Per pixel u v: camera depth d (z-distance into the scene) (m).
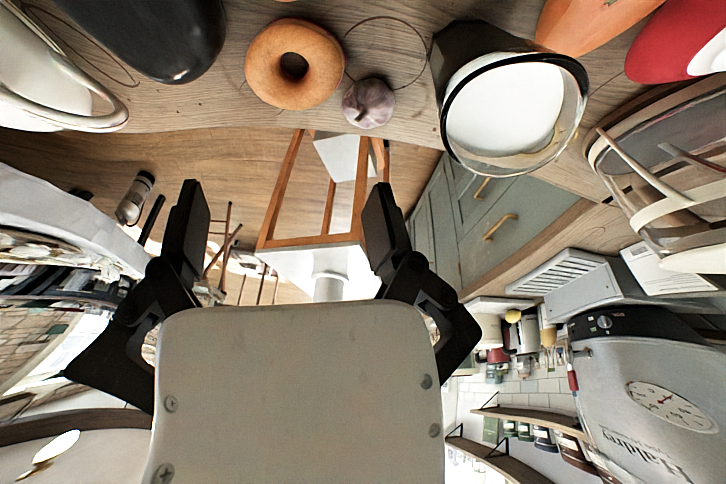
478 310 0.905
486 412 1.165
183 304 0.076
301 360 0.071
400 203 1.822
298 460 0.055
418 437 0.067
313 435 0.060
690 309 0.471
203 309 0.074
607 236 0.419
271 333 0.073
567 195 0.435
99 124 0.173
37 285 2.677
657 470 0.403
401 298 0.099
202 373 0.061
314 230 2.254
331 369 0.071
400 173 1.548
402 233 0.111
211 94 0.237
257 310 0.077
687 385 0.402
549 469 0.843
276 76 0.200
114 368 0.063
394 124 0.281
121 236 1.290
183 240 0.085
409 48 0.190
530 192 0.575
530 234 0.571
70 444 2.583
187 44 0.138
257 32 0.175
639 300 0.445
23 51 0.167
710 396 0.393
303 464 0.054
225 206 1.982
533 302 0.835
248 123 0.285
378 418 0.067
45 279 2.722
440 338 0.114
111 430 3.061
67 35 0.189
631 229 0.387
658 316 0.452
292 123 0.287
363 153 0.755
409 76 0.221
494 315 0.946
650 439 0.407
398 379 0.075
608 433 0.450
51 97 0.179
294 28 0.153
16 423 3.112
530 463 0.924
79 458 2.559
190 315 0.070
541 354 1.061
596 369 0.481
